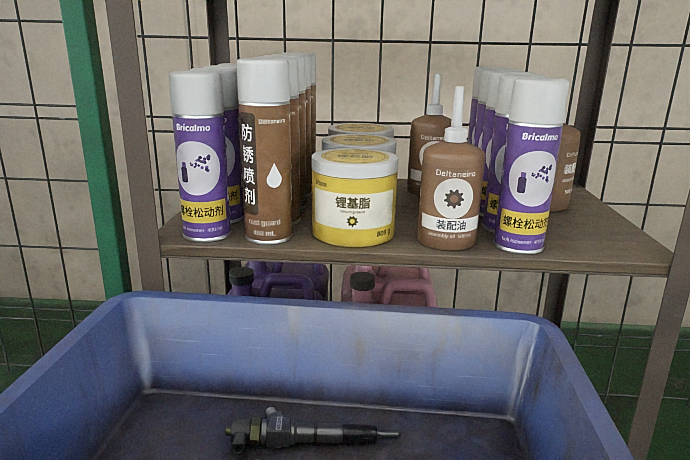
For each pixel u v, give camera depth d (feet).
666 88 4.742
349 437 1.806
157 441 1.832
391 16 4.680
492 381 1.953
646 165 4.990
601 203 2.962
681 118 4.821
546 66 4.741
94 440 1.766
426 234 2.280
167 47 4.894
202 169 2.203
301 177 2.714
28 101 5.139
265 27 4.774
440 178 2.163
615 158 4.986
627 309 5.522
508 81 2.266
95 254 5.677
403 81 4.865
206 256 2.280
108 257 3.949
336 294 5.663
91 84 3.521
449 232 2.223
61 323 5.480
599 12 3.030
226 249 2.261
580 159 3.317
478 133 2.825
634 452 2.473
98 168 3.717
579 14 4.578
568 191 2.783
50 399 1.571
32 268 5.779
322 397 2.032
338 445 1.826
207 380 2.061
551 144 2.087
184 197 2.263
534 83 2.019
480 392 1.967
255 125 2.123
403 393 1.997
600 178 5.062
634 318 5.553
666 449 3.934
